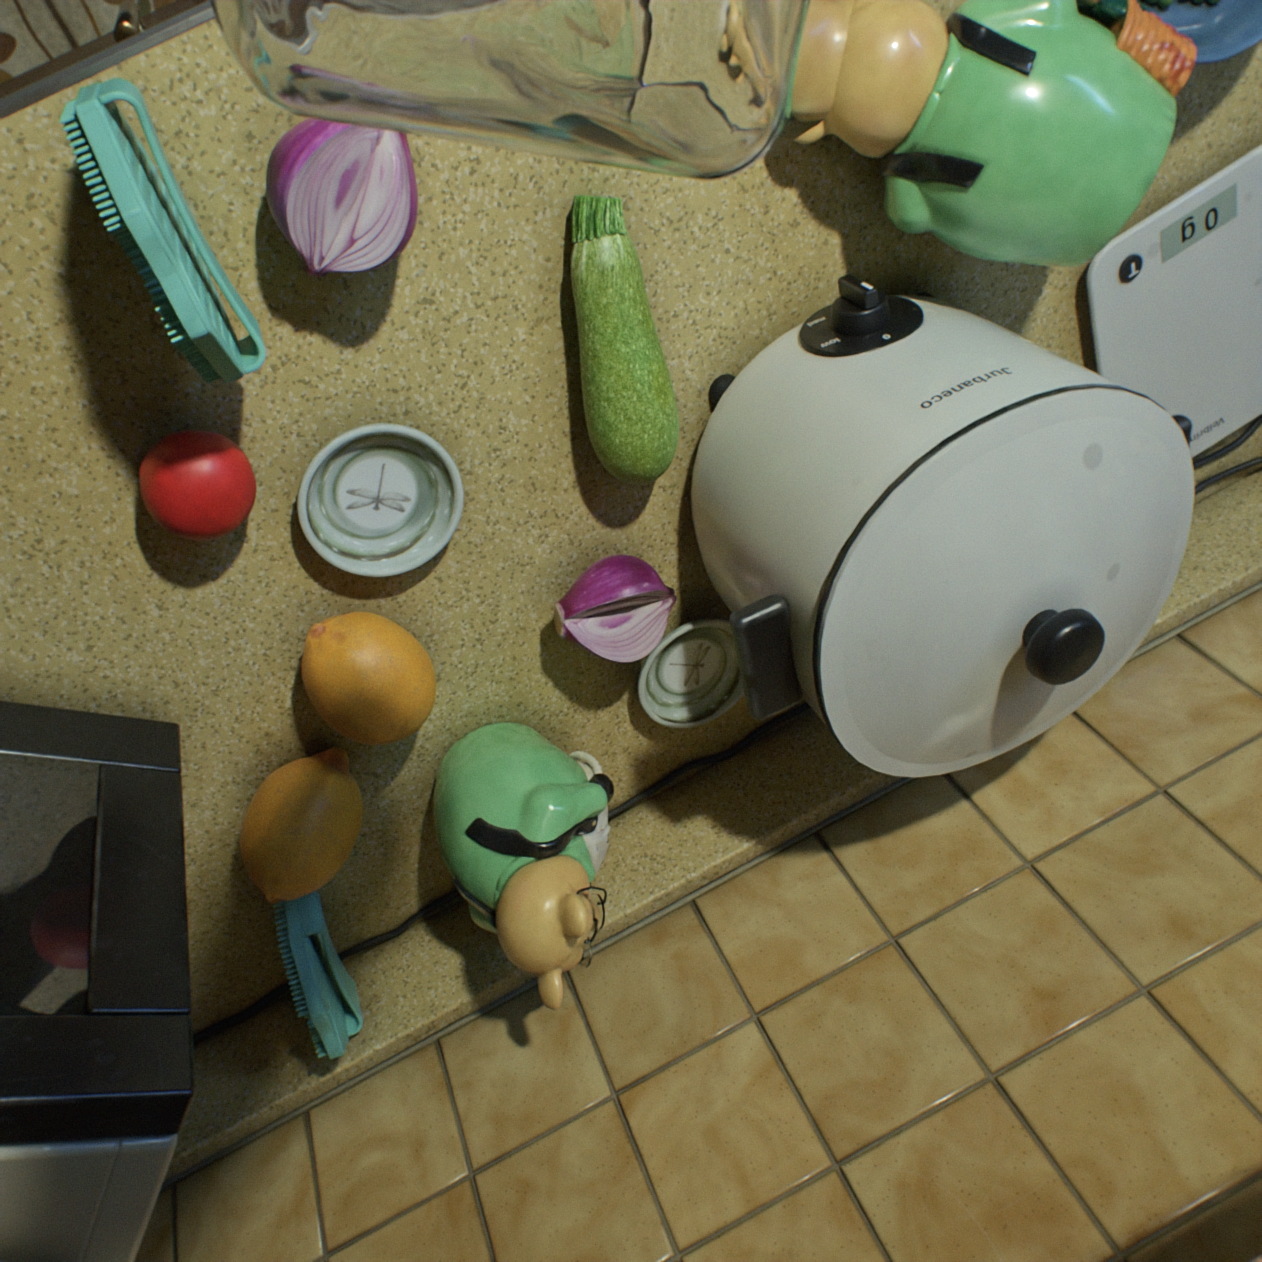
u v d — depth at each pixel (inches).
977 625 21.41
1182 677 31.17
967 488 20.07
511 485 25.55
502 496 25.63
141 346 20.93
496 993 30.65
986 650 21.91
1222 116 26.74
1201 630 32.09
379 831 30.32
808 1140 25.34
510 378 24.01
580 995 30.21
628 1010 29.39
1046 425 20.06
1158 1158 22.67
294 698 26.79
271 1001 32.70
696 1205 25.13
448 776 28.33
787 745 33.14
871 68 20.47
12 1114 16.21
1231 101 26.58
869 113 20.94
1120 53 20.37
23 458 21.33
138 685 25.06
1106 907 26.97
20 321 19.95
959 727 23.57
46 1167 17.04
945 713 23.01
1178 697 30.72
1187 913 26.19
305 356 22.15
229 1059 31.63
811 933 29.20
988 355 21.77
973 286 26.99
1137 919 26.49
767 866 31.22
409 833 30.77
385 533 24.69
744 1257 23.95
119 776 22.93
